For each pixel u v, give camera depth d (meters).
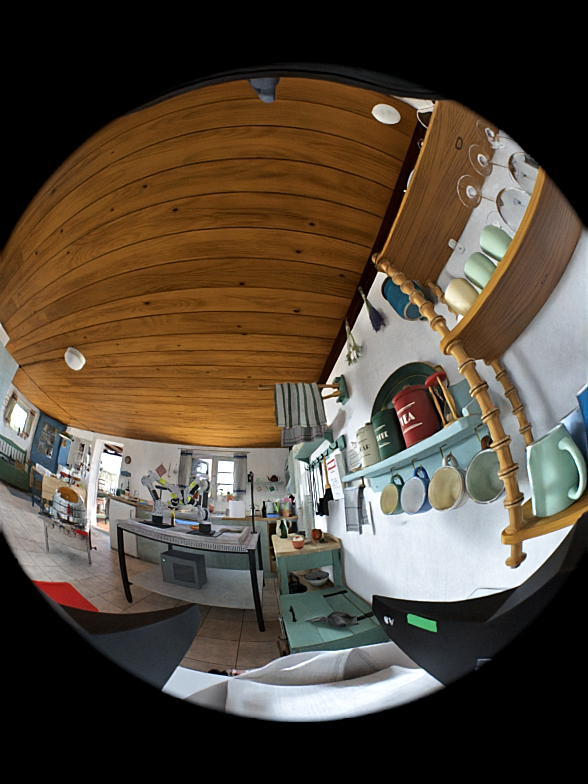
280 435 2.575
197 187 0.358
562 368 0.086
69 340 0.700
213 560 1.561
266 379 1.463
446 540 0.276
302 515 2.022
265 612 0.833
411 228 0.256
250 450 3.023
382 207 0.488
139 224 0.394
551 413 0.109
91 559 0.570
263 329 1.048
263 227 0.582
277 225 0.571
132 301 0.705
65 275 0.343
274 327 1.045
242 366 1.304
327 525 1.102
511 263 0.081
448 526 0.287
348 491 0.583
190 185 0.340
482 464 0.202
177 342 1.029
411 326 0.488
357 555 0.664
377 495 0.619
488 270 0.123
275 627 0.624
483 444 0.194
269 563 1.685
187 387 1.445
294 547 0.850
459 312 0.192
